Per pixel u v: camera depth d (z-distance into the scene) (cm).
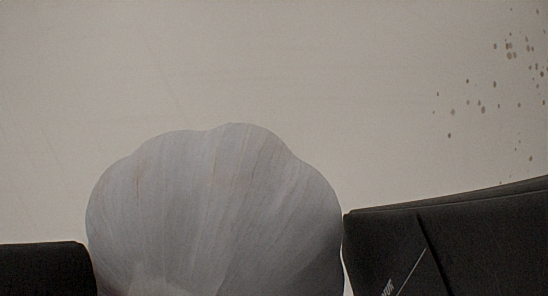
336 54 12.6
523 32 12.2
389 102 12.8
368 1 12.3
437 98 12.7
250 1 12.4
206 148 5.8
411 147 13.0
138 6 12.5
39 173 13.5
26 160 13.4
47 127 13.2
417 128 12.9
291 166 5.9
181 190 5.2
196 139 6.0
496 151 12.9
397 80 12.7
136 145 13.2
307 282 5.2
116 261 5.0
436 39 12.4
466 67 12.5
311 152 13.1
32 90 13.0
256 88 12.8
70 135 13.2
